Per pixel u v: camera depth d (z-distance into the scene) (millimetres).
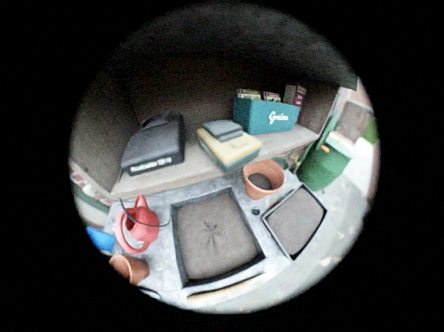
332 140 553
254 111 166
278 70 231
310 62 98
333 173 534
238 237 283
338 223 576
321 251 425
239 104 199
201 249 242
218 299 85
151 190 109
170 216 284
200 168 129
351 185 947
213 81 220
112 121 100
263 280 124
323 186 672
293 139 200
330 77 111
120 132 126
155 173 119
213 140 131
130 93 143
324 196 986
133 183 100
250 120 180
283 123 215
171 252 193
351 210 599
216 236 280
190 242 258
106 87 68
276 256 180
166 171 123
